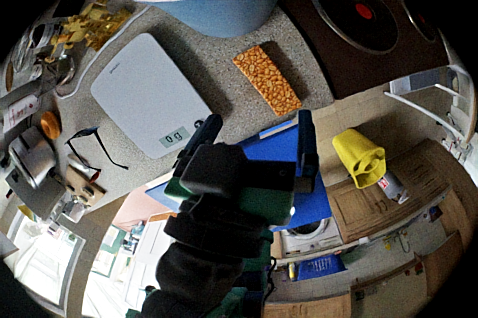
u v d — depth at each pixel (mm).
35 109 169
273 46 156
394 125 1009
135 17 107
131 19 108
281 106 207
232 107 228
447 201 445
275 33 141
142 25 124
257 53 156
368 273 844
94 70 166
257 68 171
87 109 222
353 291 710
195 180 68
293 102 201
